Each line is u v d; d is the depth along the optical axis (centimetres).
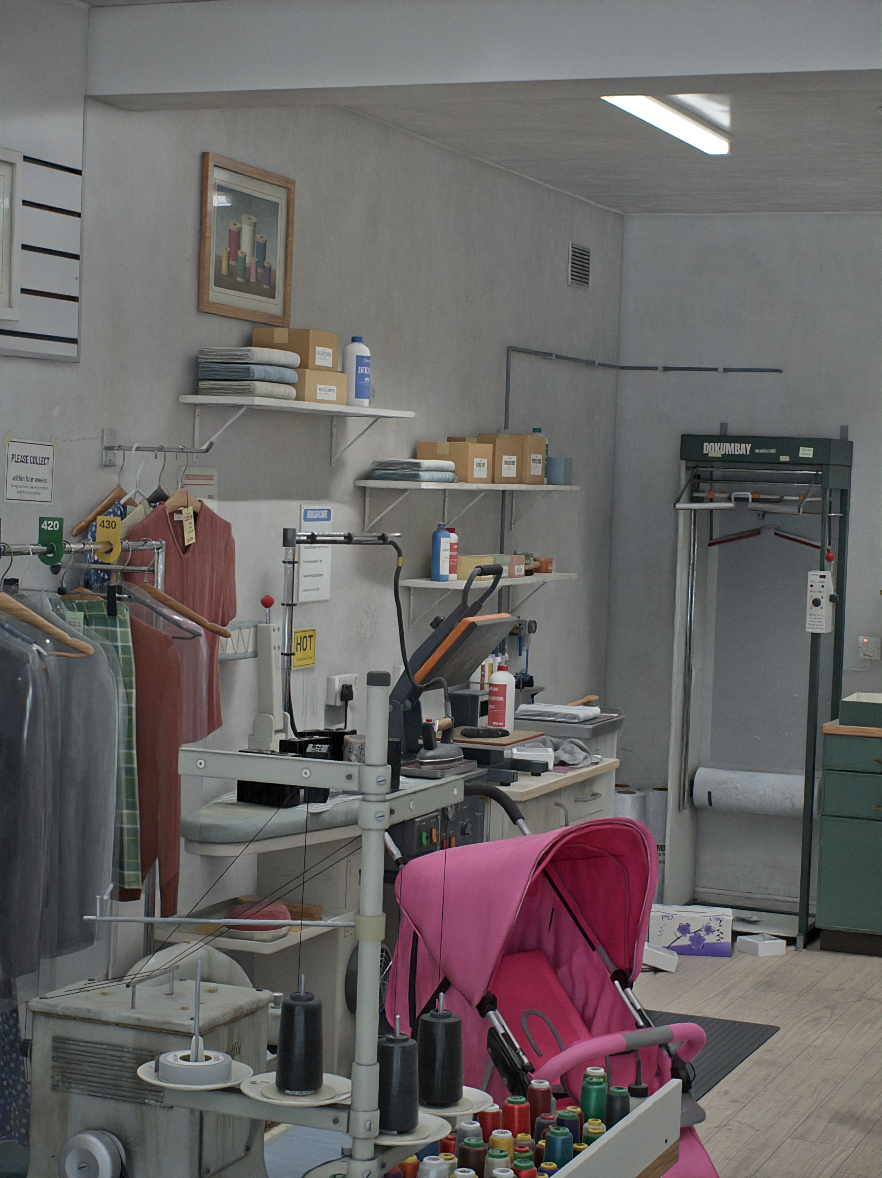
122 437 574.4
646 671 940.2
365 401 656.8
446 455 739.7
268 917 553.0
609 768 753.9
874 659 904.5
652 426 935.7
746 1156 598.3
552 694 885.8
